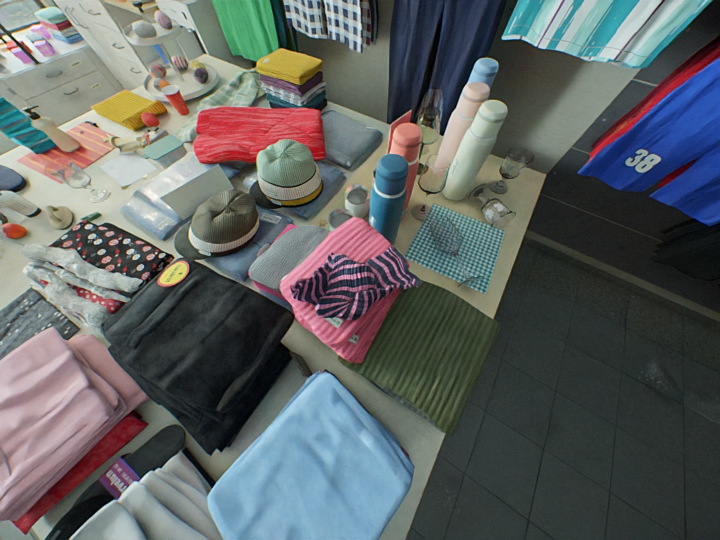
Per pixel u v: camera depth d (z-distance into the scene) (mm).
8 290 753
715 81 610
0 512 407
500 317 1469
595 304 1513
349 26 1042
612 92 942
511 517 1049
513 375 1317
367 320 516
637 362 1353
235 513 360
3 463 436
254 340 506
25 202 857
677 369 1338
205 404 437
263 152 749
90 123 1141
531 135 1199
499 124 638
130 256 698
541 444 1173
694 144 709
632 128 754
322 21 1129
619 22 601
